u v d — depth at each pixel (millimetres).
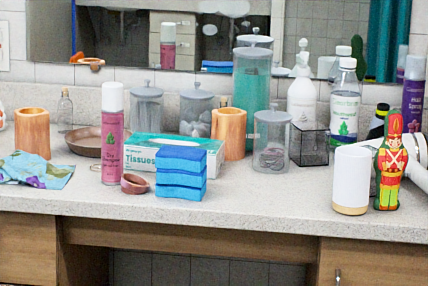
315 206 1699
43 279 1751
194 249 1752
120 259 2295
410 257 1656
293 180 1848
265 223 1649
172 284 2294
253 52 1996
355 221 1631
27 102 2205
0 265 1754
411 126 2028
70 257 1853
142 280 2301
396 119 1645
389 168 1660
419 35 2080
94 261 2109
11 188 1729
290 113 2039
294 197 1745
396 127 1649
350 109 2011
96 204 1679
